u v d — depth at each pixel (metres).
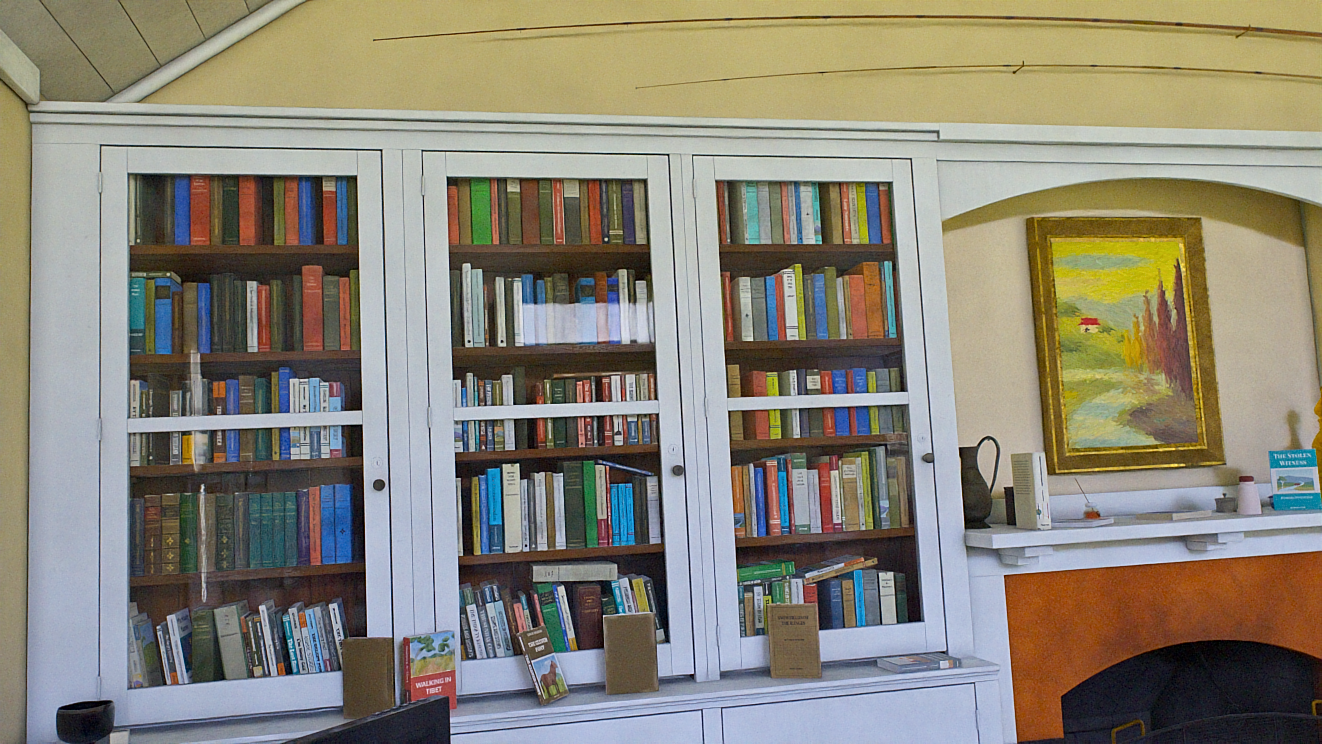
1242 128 3.593
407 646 2.469
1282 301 3.529
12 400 2.354
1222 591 3.094
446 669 2.518
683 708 2.569
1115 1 3.540
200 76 2.894
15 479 2.359
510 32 3.090
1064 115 3.452
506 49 3.082
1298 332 3.530
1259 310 3.506
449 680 2.520
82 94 2.707
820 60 3.289
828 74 3.290
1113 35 3.524
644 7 3.186
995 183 3.048
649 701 2.534
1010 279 3.325
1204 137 3.165
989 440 3.084
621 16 3.168
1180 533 2.871
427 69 3.027
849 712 2.656
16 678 2.333
